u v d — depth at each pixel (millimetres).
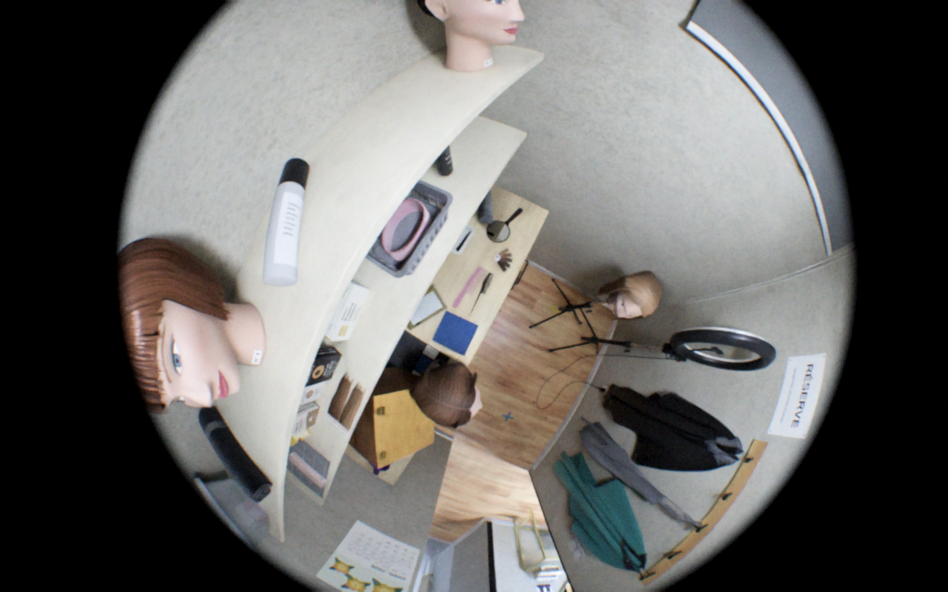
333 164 257
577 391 1636
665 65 221
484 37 233
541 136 663
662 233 710
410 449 557
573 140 607
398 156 258
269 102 138
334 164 257
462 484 1351
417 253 462
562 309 1609
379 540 259
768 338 296
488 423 1555
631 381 1127
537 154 755
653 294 645
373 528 316
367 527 303
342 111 282
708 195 421
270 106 144
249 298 198
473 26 204
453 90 301
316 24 101
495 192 1084
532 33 322
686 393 642
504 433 1530
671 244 721
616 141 514
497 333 1767
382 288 529
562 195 899
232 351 117
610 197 741
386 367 851
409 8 201
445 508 1232
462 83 309
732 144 239
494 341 1749
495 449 1482
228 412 129
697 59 146
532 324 1791
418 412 632
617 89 364
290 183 200
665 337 1036
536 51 372
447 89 302
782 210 187
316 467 349
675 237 674
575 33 276
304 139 244
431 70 327
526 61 346
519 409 1595
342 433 410
